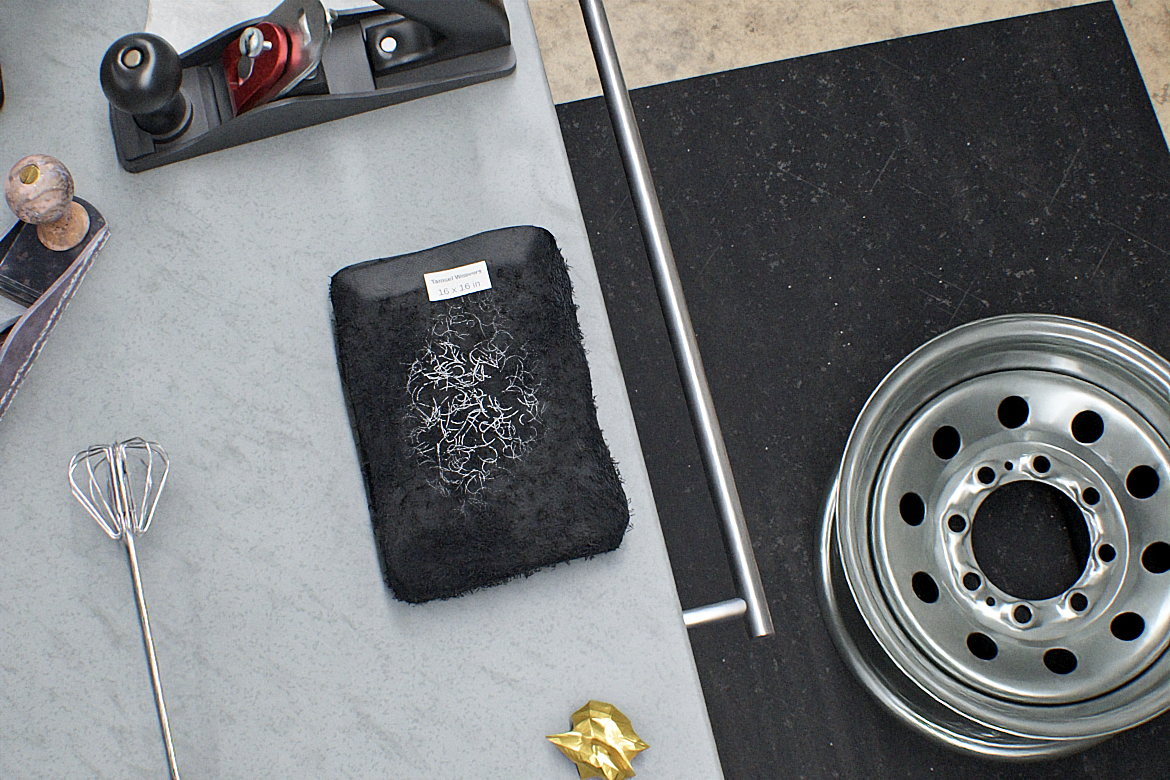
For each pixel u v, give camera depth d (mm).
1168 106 1962
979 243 1889
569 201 933
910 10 2009
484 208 931
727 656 1717
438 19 904
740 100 1957
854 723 1691
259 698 831
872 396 1634
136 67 873
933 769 1673
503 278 881
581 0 1076
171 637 843
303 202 933
